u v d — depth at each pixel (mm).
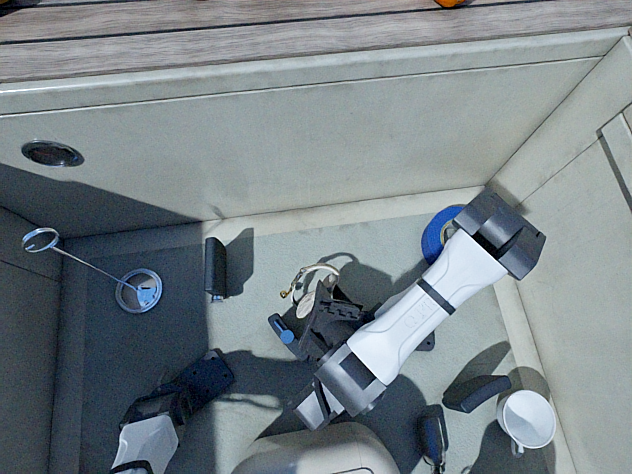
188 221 813
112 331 740
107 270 778
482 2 490
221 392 714
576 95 579
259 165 649
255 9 469
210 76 449
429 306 417
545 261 704
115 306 756
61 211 688
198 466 674
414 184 819
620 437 586
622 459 589
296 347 652
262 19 465
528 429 699
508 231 447
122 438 523
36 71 426
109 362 722
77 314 749
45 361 692
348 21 469
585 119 568
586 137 571
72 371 715
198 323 752
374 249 818
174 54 442
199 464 675
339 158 669
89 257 786
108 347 731
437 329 769
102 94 448
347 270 800
